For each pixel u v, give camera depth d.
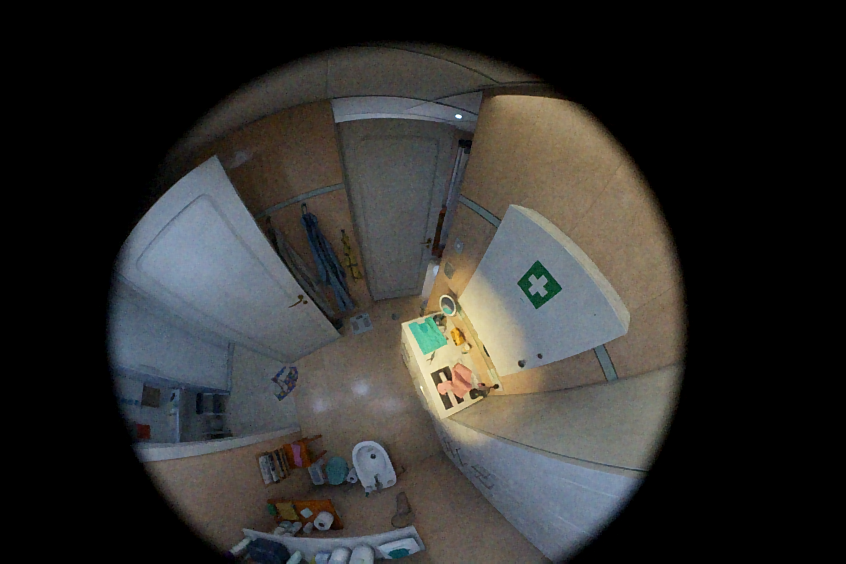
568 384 0.365
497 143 0.266
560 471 0.136
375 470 1.104
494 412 0.613
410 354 1.291
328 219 0.923
